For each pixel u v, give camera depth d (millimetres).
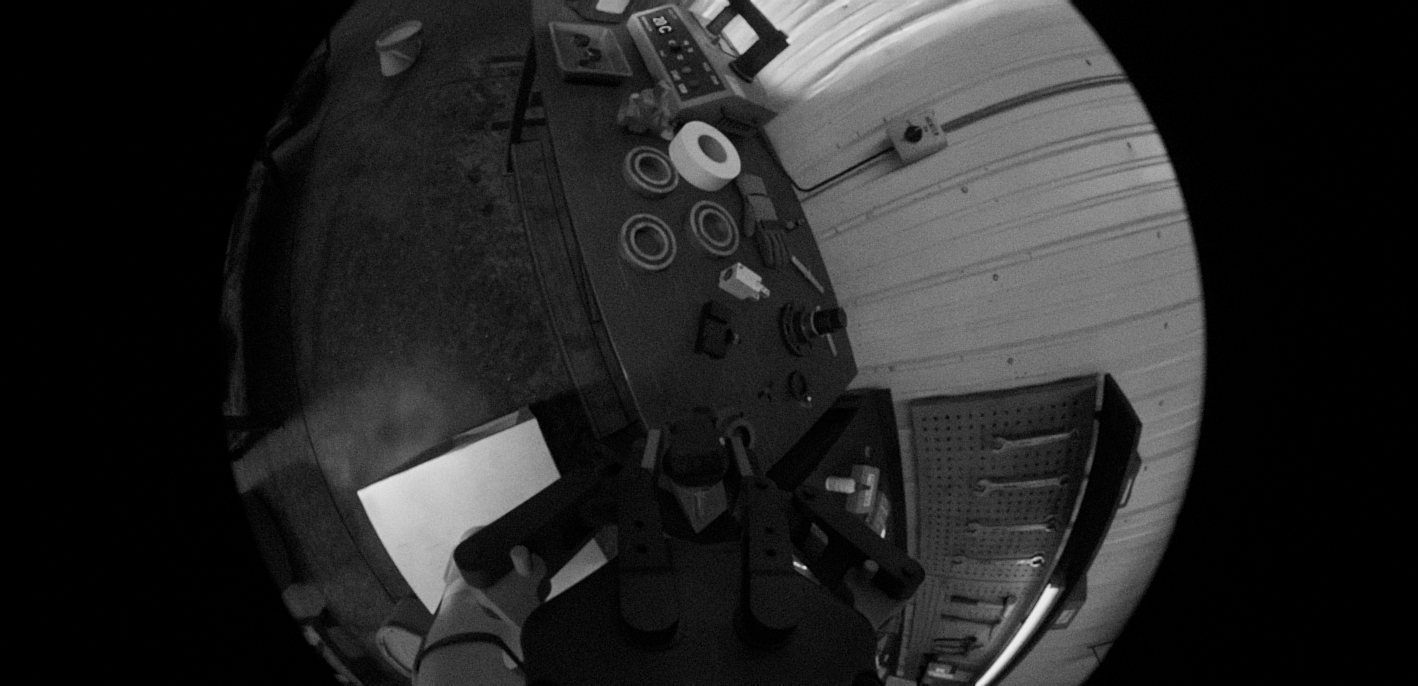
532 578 52
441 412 774
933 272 633
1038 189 324
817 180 785
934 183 538
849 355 838
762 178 709
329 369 441
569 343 955
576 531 85
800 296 712
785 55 642
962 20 220
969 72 312
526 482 335
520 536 57
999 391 559
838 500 638
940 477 730
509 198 1020
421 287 761
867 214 701
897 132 500
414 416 697
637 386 418
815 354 715
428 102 673
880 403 820
